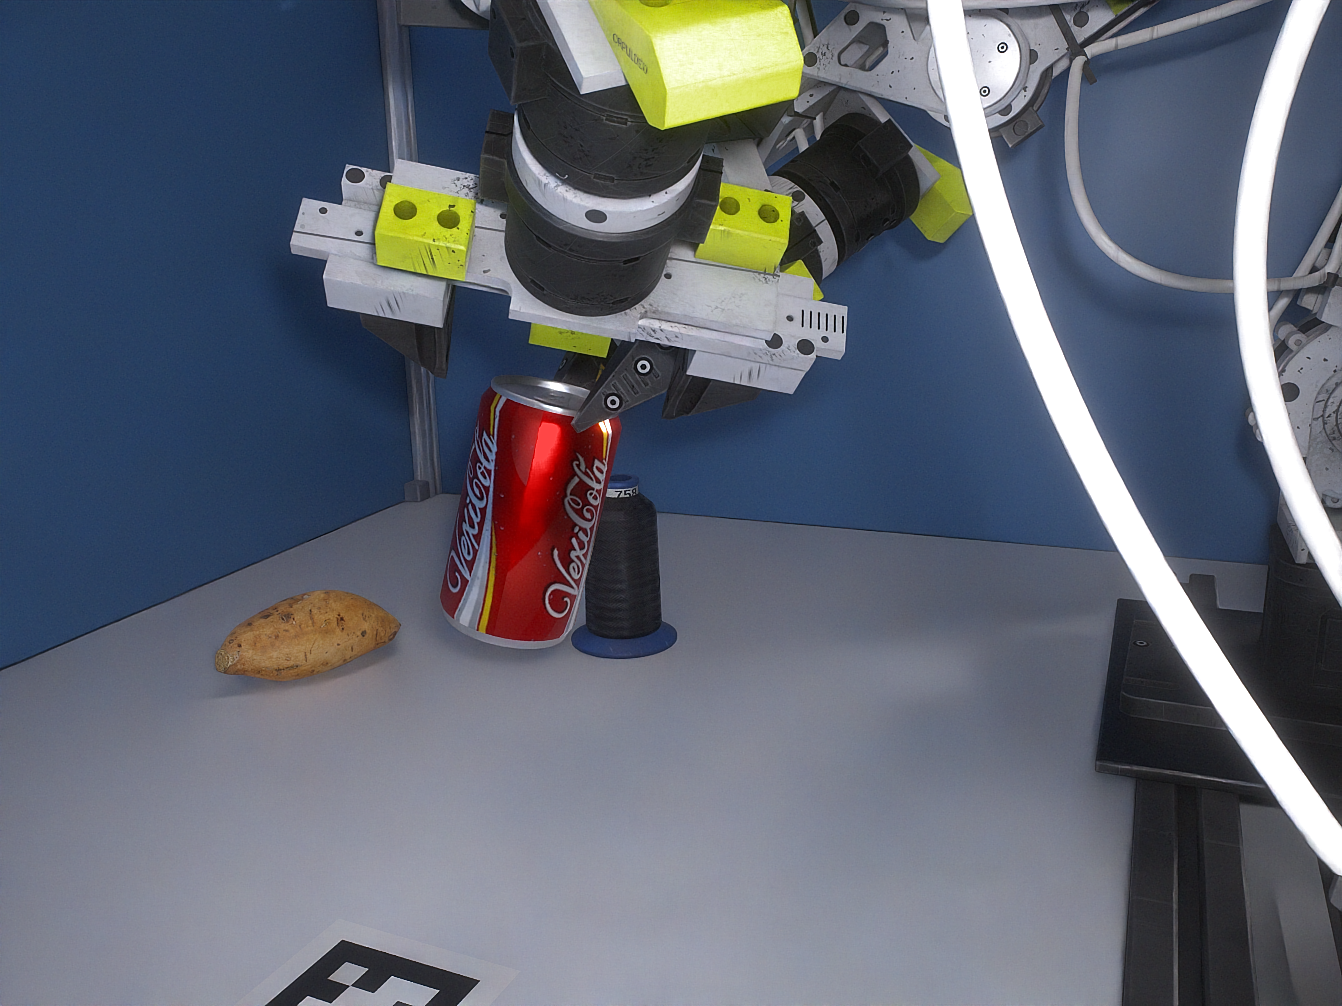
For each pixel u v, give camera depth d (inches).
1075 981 17.77
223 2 35.82
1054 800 22.98
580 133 12.73
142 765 25.21
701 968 18.25
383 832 22.35
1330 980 17.67
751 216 16.19
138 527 34.36
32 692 29.09
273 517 39.63
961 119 7.21
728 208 16.48
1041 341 7.05
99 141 32.09
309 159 39.91
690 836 21.98
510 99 12.44
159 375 34.64
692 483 43.32
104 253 32.52
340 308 17.20
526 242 15.14
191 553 36.35
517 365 44.88
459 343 45.60
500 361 45.11
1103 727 21.89
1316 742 21.10
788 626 32.37
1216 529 36.92
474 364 45.58
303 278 40.09
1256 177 7.99
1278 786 6.84
